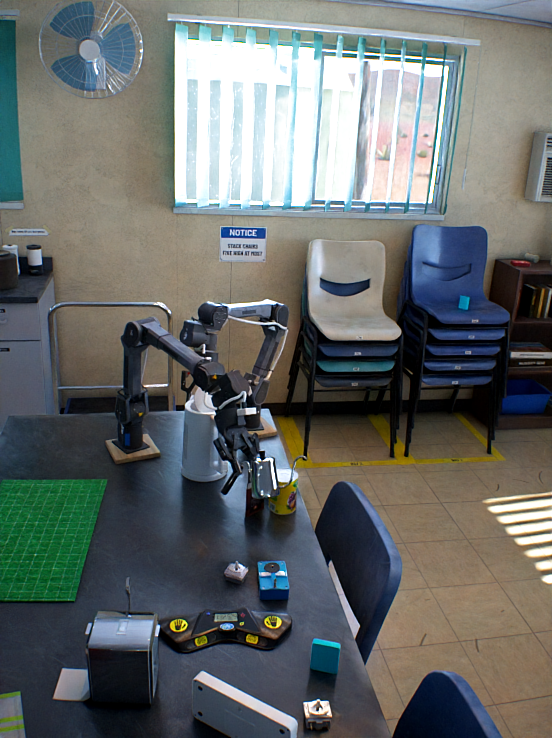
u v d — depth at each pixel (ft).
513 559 9.614
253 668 4.367
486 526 10.365
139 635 3.940
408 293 12.449
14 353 10.569
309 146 11.556
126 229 11.874
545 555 9.735
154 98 11.195
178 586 5.073
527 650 7.928
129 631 3.965
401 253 12.911
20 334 10.479
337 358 11.762
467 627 8.273
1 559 5.226
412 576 9.147
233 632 4.600
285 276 12.676
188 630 4.566
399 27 11.442
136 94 11.125
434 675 4.099
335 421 13.567
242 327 12.892
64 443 7.064
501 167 12.642
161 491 6.289
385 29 11.417
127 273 12.151
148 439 7.129
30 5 10.349
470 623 8.342
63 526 5.682
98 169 11.442
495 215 12.963
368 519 5.647
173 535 5.663
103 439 7.190
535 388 14.129
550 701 7.174
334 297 12.327
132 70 10.983
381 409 14.053
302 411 13.751
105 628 3.976
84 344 12.483
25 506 5.926
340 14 11.211
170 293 12.415
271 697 4.153
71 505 5.980
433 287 12.471
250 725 3.736
